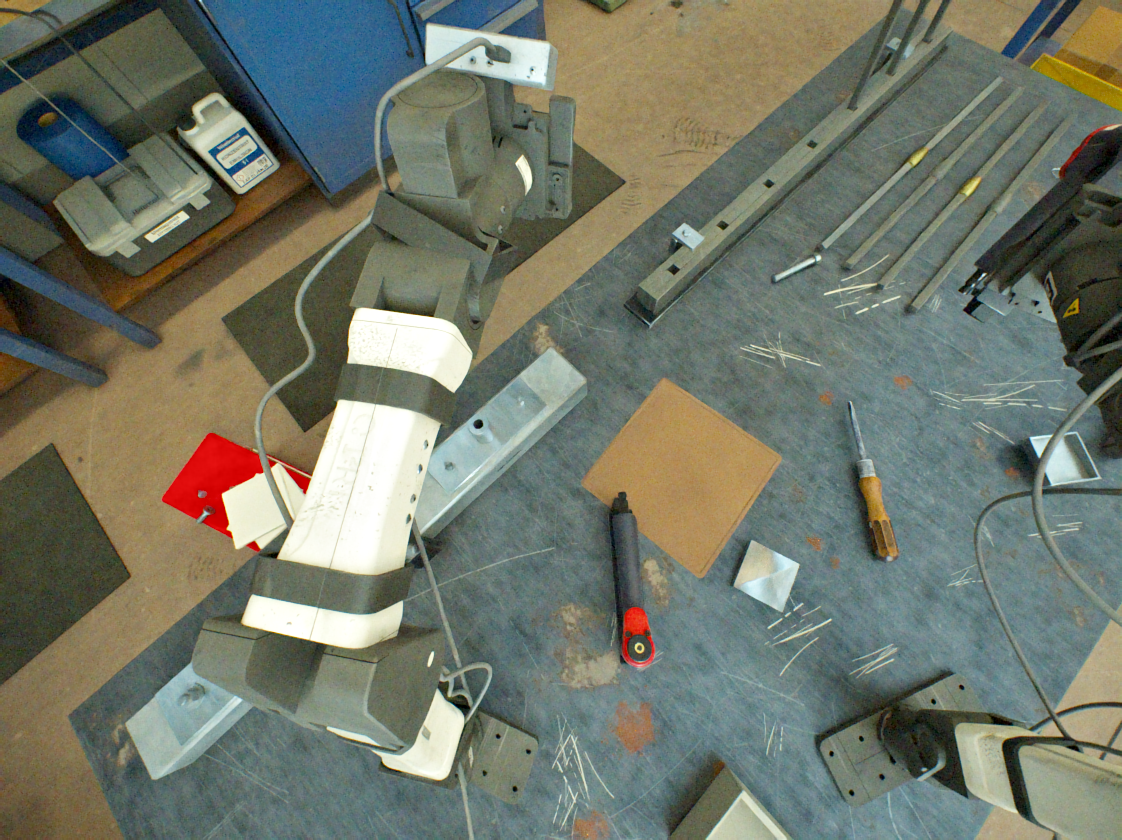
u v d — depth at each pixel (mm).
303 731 600
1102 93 1485
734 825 542
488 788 560
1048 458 288
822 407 714
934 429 694
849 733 561
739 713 583
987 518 647
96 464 1576
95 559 1460
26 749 1294
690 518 666
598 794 562
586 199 1854
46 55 1505
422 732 374
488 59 326
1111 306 328
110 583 1433
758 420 712
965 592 617
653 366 751
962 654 593
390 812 566
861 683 588
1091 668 1236
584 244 1788
